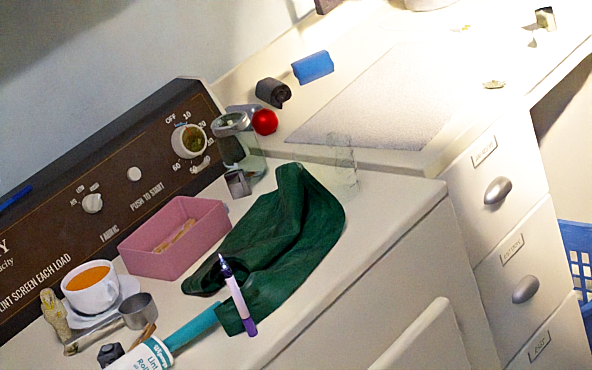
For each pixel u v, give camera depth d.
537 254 2.345
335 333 1.804
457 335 1.980
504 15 2.549
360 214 1.947
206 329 1.755
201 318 1.748
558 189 3.086
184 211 2.113
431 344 1.930
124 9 2.333
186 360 1.730
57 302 1.820
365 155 2.169
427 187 1.954
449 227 1.984
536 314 2.367
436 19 2.661
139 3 2.358
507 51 2.362
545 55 2.298
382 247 1.856
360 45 2.673
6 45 2.152
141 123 2.169
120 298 1.947
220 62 2.530
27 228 2.003
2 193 2.180
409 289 1.924
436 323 1.934
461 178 2.135
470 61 2.381
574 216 3.102
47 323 1.968
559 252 2.404
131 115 2.208
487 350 2.105
